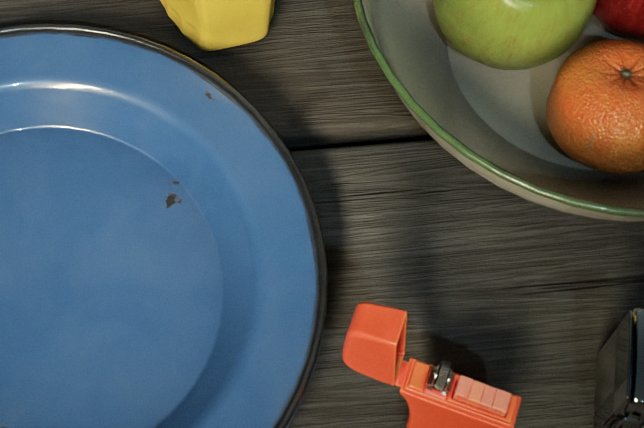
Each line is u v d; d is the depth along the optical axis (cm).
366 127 64.9
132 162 62.7
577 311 60.4
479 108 64.8
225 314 59.0
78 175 62.3
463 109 64.2
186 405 56.9
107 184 62.1
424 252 61.7
